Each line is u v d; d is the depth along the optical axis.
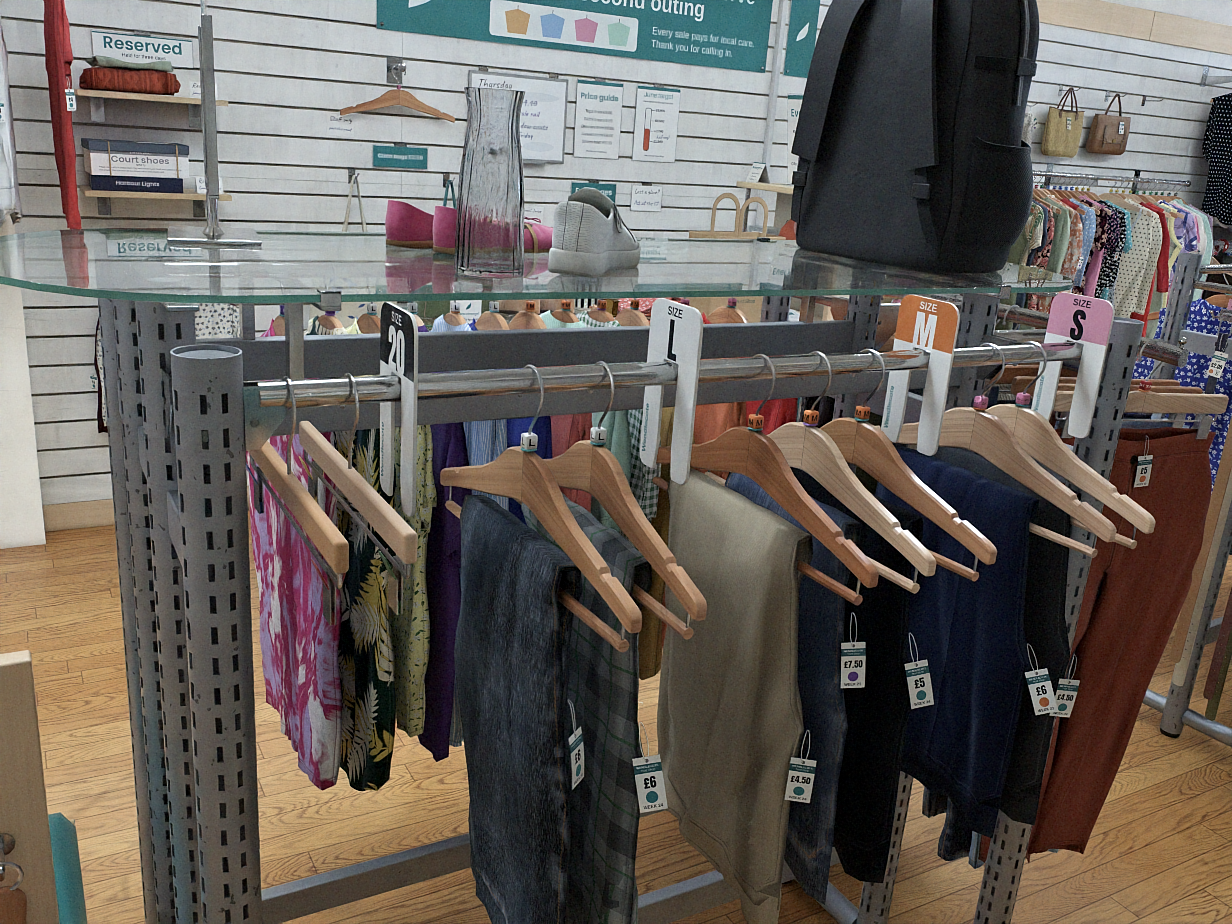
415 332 0.915
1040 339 1.763
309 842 2.267
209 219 1.361
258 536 1.904
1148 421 1.746
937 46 1.533
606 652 1.075
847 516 1.205
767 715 1.185
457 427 1.608
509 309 3.340
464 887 2.168
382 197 4.008
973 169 1.543
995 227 1.591
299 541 1.668
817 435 1.215
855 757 1.302
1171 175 6.226
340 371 1.452
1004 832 1.694
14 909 0.943
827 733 1.226
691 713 1.323
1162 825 2.547
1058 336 1.448
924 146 1.537
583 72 4.242
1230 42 6.114
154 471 1.113
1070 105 5.646
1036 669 1.406
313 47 3.722
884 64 1.601
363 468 1.594
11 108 3.097
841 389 1.566
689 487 1.306
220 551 0.907
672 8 4.343
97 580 3.414
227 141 3.676
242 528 0.919
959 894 2.256
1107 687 1.885
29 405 3.506
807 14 4.669
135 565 1.393
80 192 3.503
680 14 4.369
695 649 1.310
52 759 2.484
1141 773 2.760
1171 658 2.798
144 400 1.095
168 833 1.571
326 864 2.205
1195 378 3.016
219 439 0.879
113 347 1.522
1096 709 1.901
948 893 2.257
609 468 1.065
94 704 2.720
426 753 2.616
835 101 1.687
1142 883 2.334
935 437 1.282
